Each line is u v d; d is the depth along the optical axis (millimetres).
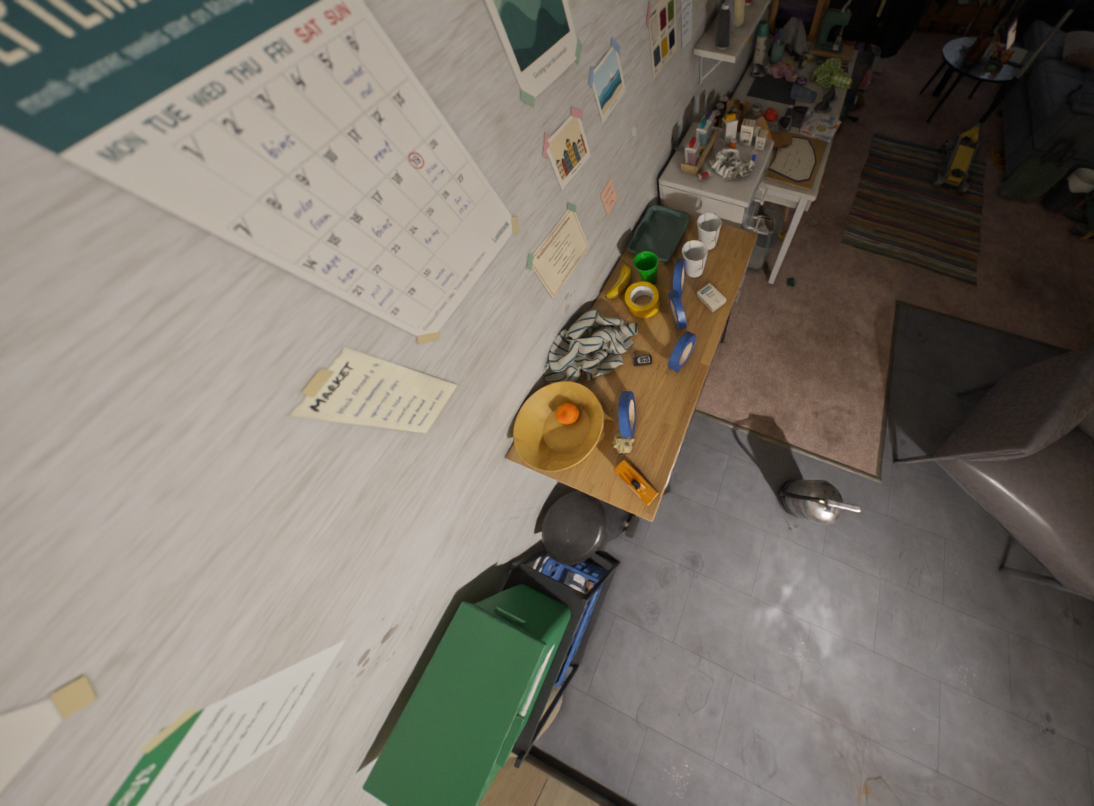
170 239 274
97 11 219
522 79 540
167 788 394
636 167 1027
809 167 1525
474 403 680
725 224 1259
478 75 472
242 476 367
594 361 885
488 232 574
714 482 1651
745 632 1399
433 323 529
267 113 300
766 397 1840
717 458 1700
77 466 267
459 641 779
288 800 562
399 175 417
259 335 343
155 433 299
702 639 1389
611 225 995
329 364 412
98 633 305
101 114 230
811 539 1546
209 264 297
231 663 416
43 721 291
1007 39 2528
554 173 685
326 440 437
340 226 377
